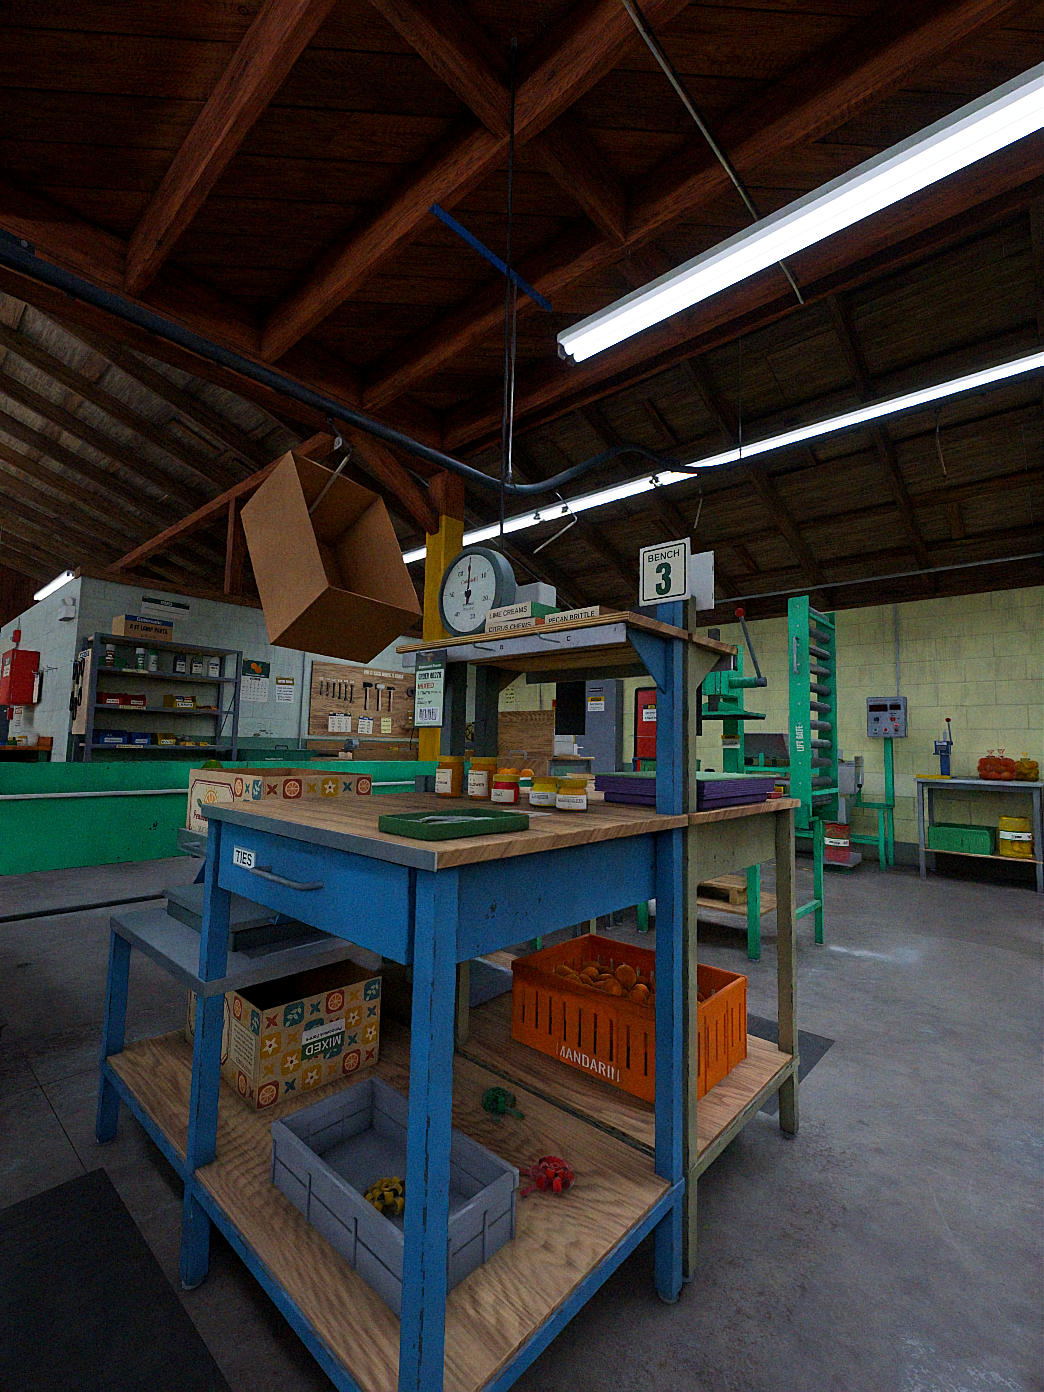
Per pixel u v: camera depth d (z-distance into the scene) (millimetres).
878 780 5647
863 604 5838
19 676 6266
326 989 1663
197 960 1231
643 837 1135
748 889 2893
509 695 8908
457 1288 869
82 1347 973
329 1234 942
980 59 1947
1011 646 5071
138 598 5758
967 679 5254
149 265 2551
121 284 2708
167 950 1285
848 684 5881
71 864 1576
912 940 3240
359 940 814
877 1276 1148
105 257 2666
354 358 3538
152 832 1717
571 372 3347
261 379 1685
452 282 2939
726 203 2479
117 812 1656
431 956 711
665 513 5376
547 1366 967
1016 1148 1534
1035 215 2765
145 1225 1228
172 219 2322
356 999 1443
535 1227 982
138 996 2313
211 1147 1119
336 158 2327
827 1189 1374
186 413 5629
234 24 1899
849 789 5333
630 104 2108
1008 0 1600
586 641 1092
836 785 3101
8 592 11085
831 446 4516
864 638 5818
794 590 5890
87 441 6503
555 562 6931
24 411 6642
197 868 4622
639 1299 1088
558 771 8188
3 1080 1730
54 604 6106
